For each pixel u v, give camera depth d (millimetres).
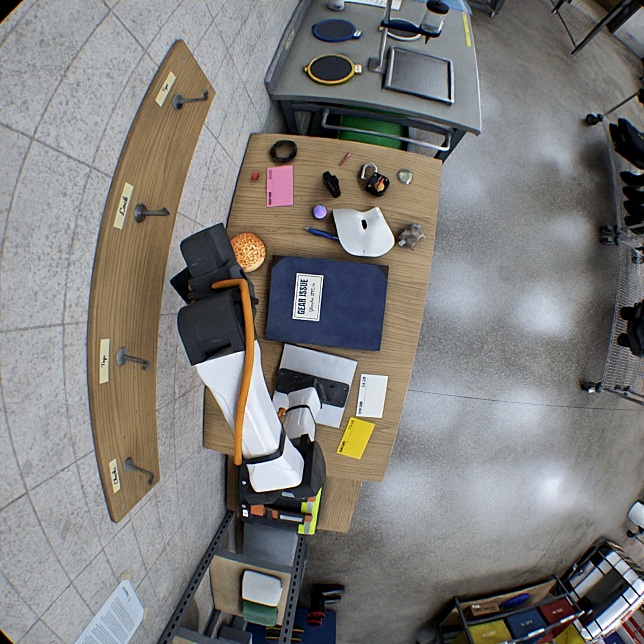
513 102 1511
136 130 293
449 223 1633
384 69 719
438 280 1666
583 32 1255
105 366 351
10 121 103
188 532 709
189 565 693
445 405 1731
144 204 375
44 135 158
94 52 155
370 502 1810
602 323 1637
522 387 1704
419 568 1868
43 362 240
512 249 1628
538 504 1785
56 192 212
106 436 354
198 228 610
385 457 796
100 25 131
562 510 1790
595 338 1650
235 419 290
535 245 1617
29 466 197
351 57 724
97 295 317
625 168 1482
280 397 779
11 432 178
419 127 846
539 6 1272
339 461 802
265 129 840
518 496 1780
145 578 425
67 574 201
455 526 1816
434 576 1877
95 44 147
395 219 738
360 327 742
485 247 1636
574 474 1753
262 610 834
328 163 729
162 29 234
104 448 346
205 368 279
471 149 1577
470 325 1682
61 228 238
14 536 132
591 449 1729
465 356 1700
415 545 1841
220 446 811
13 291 182
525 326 1668
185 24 270
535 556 1848
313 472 335
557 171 1551
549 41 1367
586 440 1723
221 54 422
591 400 1692
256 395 292
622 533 1826
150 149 341
